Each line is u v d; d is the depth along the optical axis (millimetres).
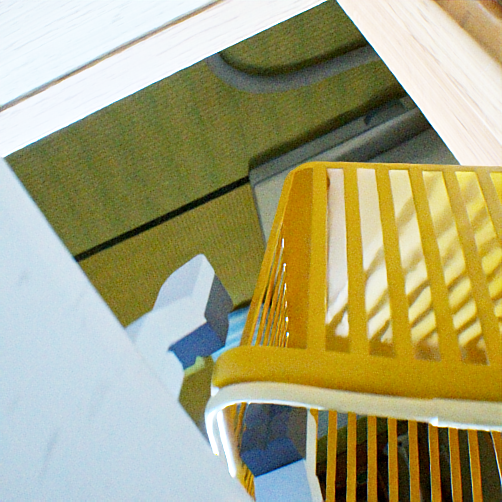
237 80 1257
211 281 123
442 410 84
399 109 1428
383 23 348
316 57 1320
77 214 1445
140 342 91
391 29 337
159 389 79
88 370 69
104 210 1460
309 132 1468
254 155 1470
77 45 291
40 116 311
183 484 73
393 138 1450
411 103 1426
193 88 1290
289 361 98
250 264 1763
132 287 1688
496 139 240
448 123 290
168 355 95
